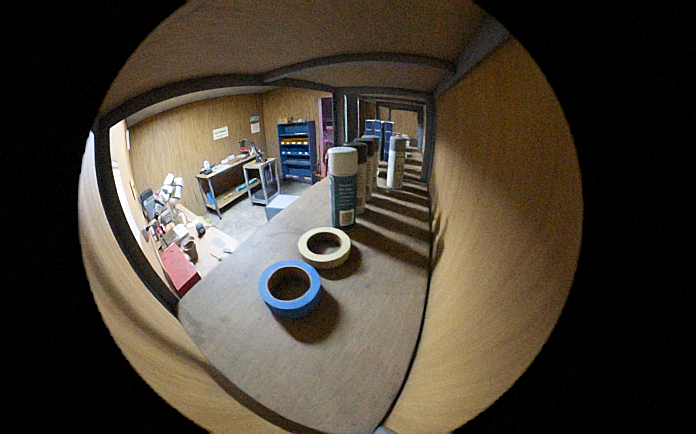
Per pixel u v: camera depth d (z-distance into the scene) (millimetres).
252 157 3455
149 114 1242
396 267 341
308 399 122
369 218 502
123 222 118
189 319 204
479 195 152
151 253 620
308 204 583
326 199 609
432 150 617
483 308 81
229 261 361
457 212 237
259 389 125
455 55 126
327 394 131
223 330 209
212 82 222
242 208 3394
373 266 350
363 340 213
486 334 57
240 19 66
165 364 54
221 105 2860
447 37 85
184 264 678
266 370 160
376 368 166
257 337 212
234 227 2820
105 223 88
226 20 57
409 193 635
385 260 362
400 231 444
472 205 173
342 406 110
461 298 133
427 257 354
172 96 154
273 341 210
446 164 363
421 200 585
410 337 203
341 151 358
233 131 3447
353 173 384
